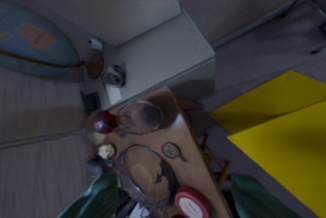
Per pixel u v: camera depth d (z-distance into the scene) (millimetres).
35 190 286
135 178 273
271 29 611
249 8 514
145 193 252
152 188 239
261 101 624
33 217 265
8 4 213
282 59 584
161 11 219
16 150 291
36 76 406
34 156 312
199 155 178
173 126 208
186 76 257
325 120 134
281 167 155
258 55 643
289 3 529
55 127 380
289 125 151
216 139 773
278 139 157
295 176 147
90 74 453
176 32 228
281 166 155
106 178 67
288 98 562
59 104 424
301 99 536
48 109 388
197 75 269
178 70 224
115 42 339
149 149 235
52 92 423
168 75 239
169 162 213
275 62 600
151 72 269
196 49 202
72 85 502
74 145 401
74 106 465
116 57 366
